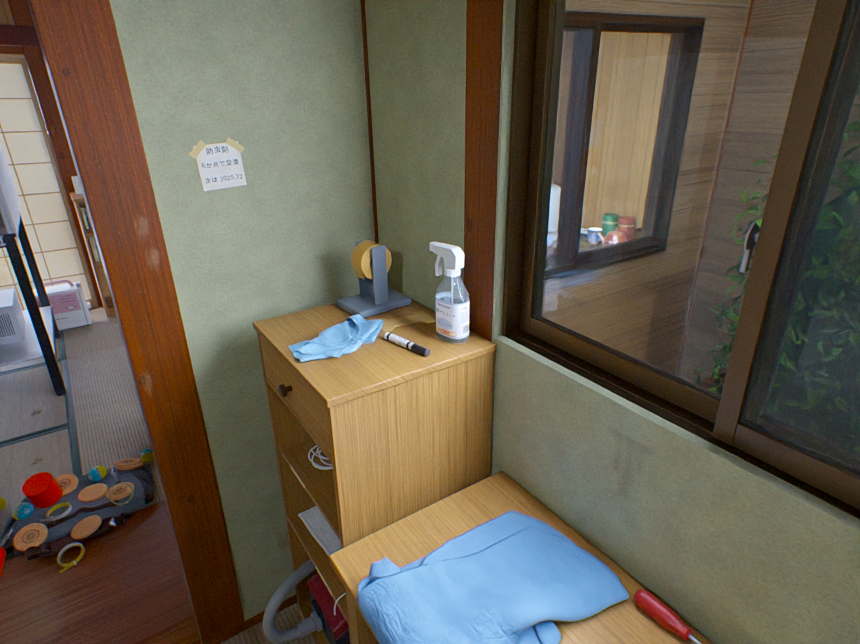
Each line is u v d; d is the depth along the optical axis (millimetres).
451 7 1081
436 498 1265
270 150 1334
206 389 1440
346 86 1387
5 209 2682
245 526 1648
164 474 1445
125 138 1158
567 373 1058
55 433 2750
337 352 1157
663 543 949
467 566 1029
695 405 906
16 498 2325
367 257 1339
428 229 1337
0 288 4003
